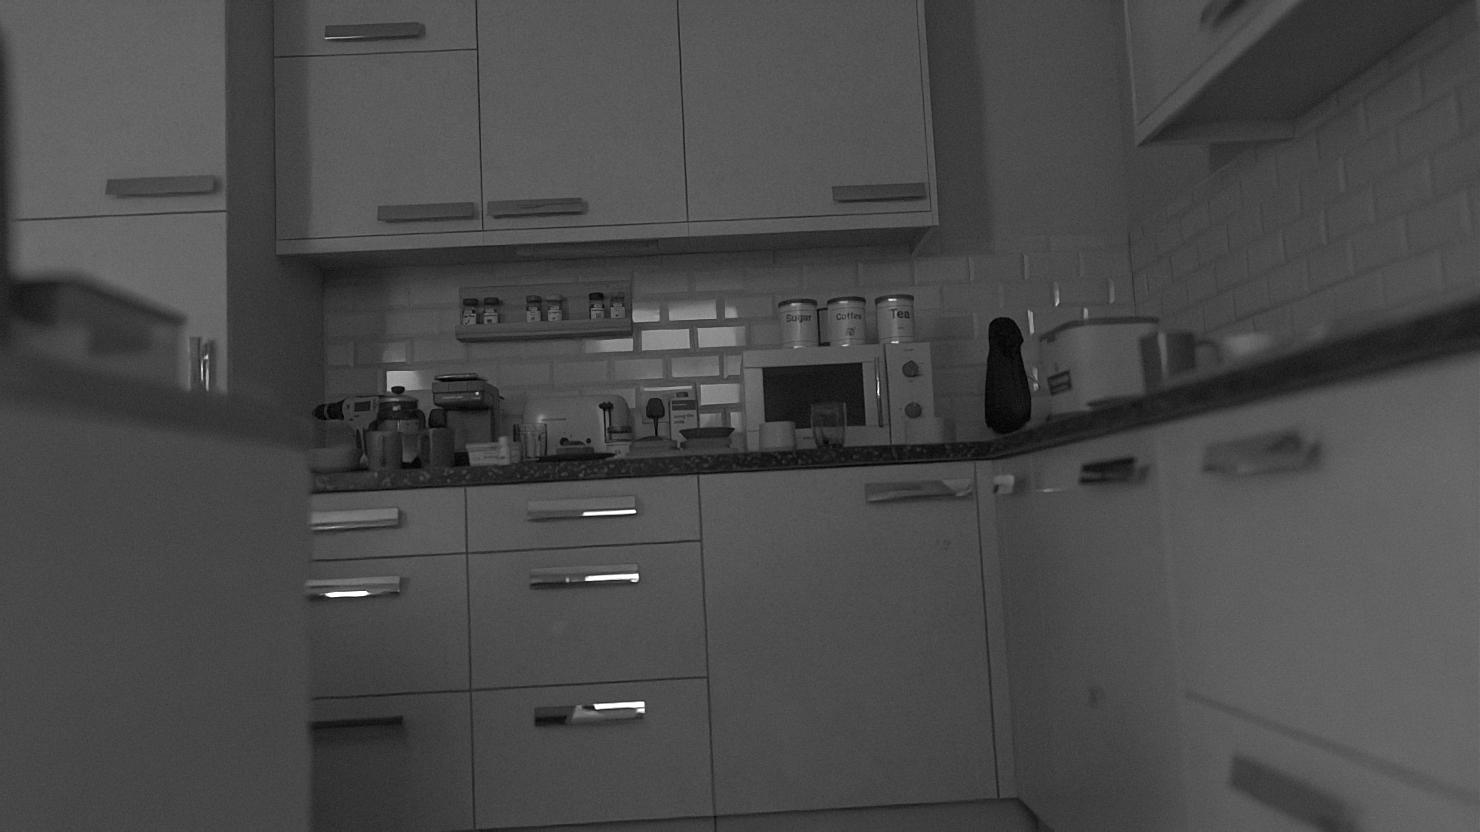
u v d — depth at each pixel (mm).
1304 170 2115
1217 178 2470
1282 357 1104
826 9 2715
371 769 2262
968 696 2306
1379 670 1000
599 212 2652
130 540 870
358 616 2291
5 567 717
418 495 2318
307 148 2649
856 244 2965
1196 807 1408
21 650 729
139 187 2338
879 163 2680
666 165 2667
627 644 2299
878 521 2337
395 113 2663
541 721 2251
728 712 2291
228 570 1041
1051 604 1986
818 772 2284
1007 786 2290
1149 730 1553
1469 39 1645
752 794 2276
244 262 2444
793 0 2715
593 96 2679
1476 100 1637
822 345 2728
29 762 731
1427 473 919
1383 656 992
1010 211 3006
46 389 764
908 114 2694
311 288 2850
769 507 2334
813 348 2576
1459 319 841
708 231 2654
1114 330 2129
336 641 2285
